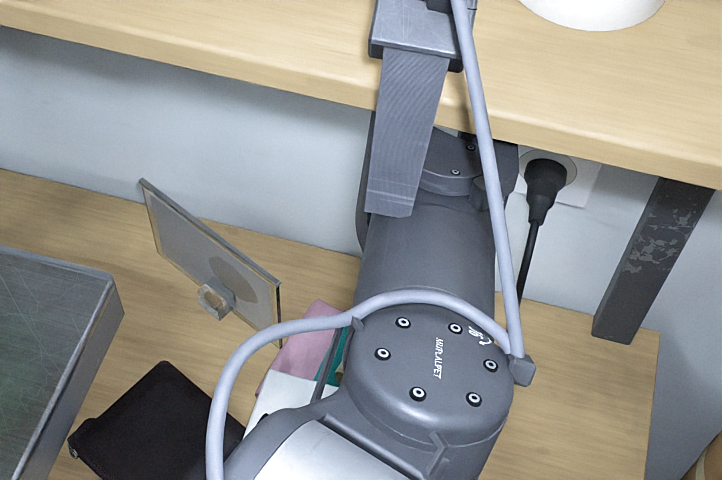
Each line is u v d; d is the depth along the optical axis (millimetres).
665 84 480
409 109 428
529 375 383
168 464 881
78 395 901
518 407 949
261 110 916
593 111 468
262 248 1042
